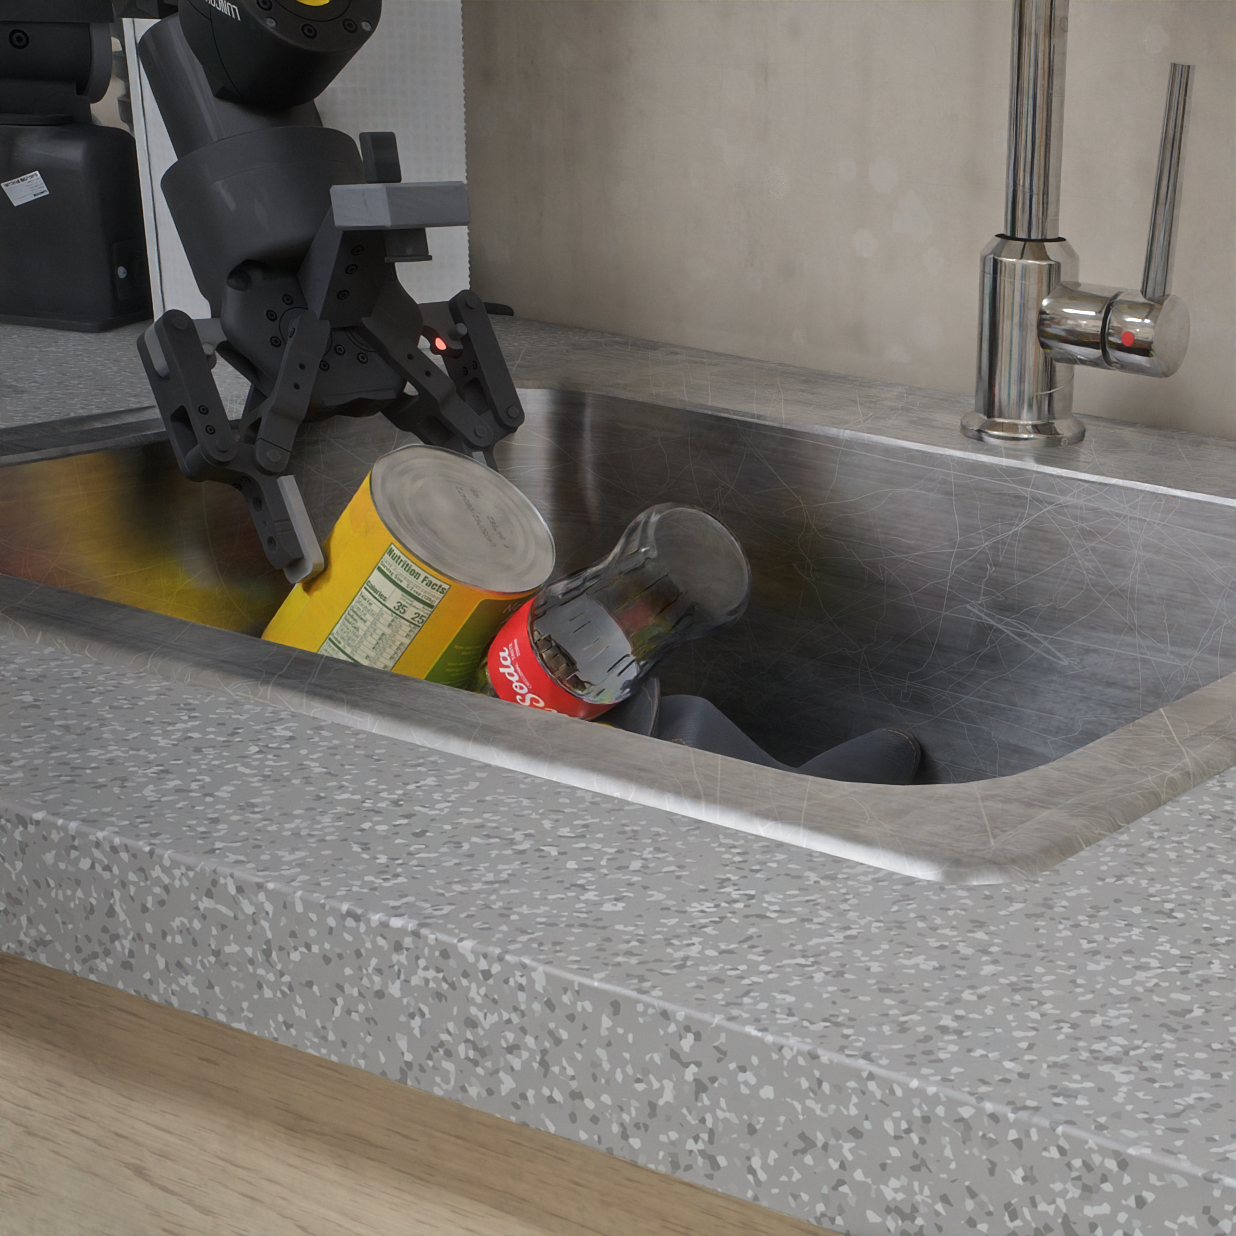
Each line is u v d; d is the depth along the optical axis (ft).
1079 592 3.319
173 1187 2.204
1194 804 2.103
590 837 1.952
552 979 1.716
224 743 2.110
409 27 3.678
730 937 1.781
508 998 1.742
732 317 3.979
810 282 3.886
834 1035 1.637
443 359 3.432
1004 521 3.352
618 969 1.718
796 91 3.800
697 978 1.711
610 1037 1.704
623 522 3.673
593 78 3.979
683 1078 1.681
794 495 3.512
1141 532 3.253
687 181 3.947
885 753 3.429
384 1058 1.823
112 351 3.666
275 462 3.141
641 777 2.050
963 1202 1.589
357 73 3.653
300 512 3.154
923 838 1.964
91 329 3.784
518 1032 1.747
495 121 4.101
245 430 3.201
